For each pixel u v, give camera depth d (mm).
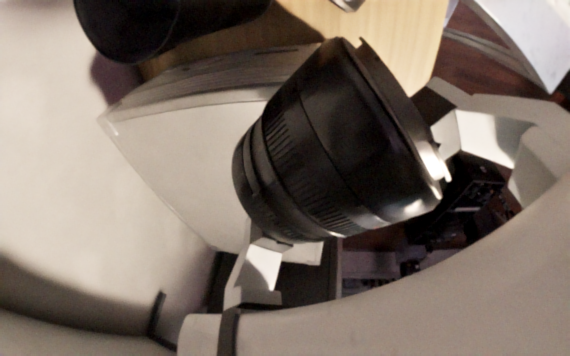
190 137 160
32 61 82
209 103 129
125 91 258
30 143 105
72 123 168
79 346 97
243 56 206
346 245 2732
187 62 264
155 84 188
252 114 134
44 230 124
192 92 130
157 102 134
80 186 190
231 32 225
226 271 557
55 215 144
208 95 124
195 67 204
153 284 334
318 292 495
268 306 58
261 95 120
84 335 127
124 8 84
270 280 76
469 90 797
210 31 124
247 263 71
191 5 68
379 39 204
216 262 647
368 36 204
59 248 143
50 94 123
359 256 2658
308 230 62
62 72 132
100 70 196
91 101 194
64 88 142
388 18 179
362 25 195
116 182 262
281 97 51
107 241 235
